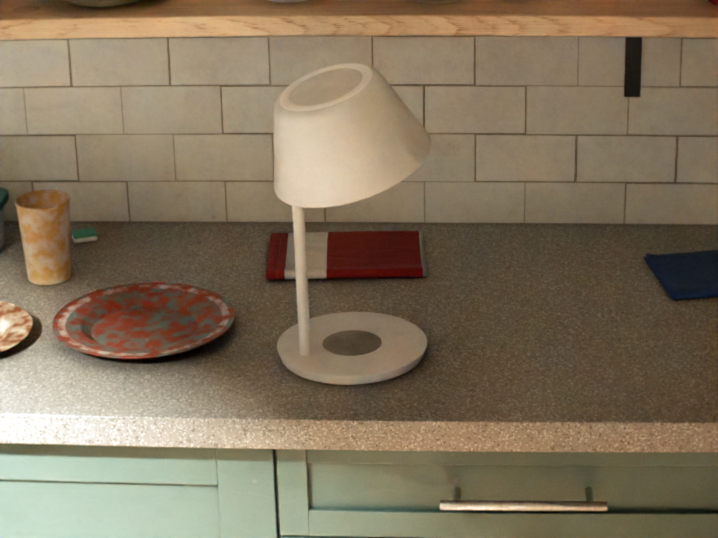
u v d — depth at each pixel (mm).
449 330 2235
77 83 2542
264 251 2498
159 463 2093
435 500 2099
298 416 2020
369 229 2571
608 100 2504
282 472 2087
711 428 1986
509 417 2008
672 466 2062
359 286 2374
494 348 2182
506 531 2101
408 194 2579
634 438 1996
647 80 2489
